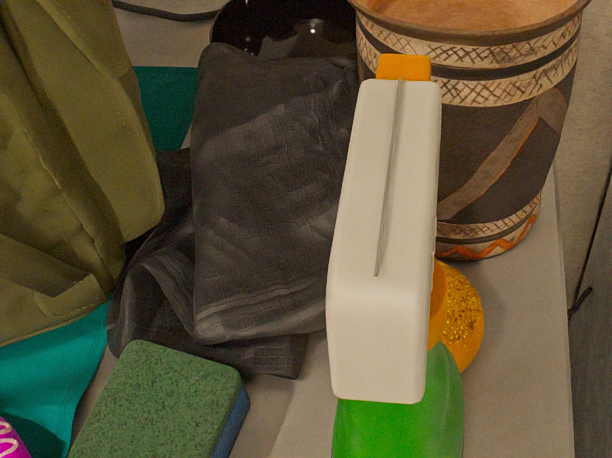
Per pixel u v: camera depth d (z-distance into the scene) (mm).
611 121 808
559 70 350
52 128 344
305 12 560
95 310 405
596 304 842
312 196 429
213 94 450
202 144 431
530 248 439
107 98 353
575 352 953
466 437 350
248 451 344
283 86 446
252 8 539
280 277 397
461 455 271
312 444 348
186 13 629
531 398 365
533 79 340
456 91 337
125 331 380
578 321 952
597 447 757
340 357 176
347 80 454
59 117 343
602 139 827
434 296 211
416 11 431
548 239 444
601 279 826
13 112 304
